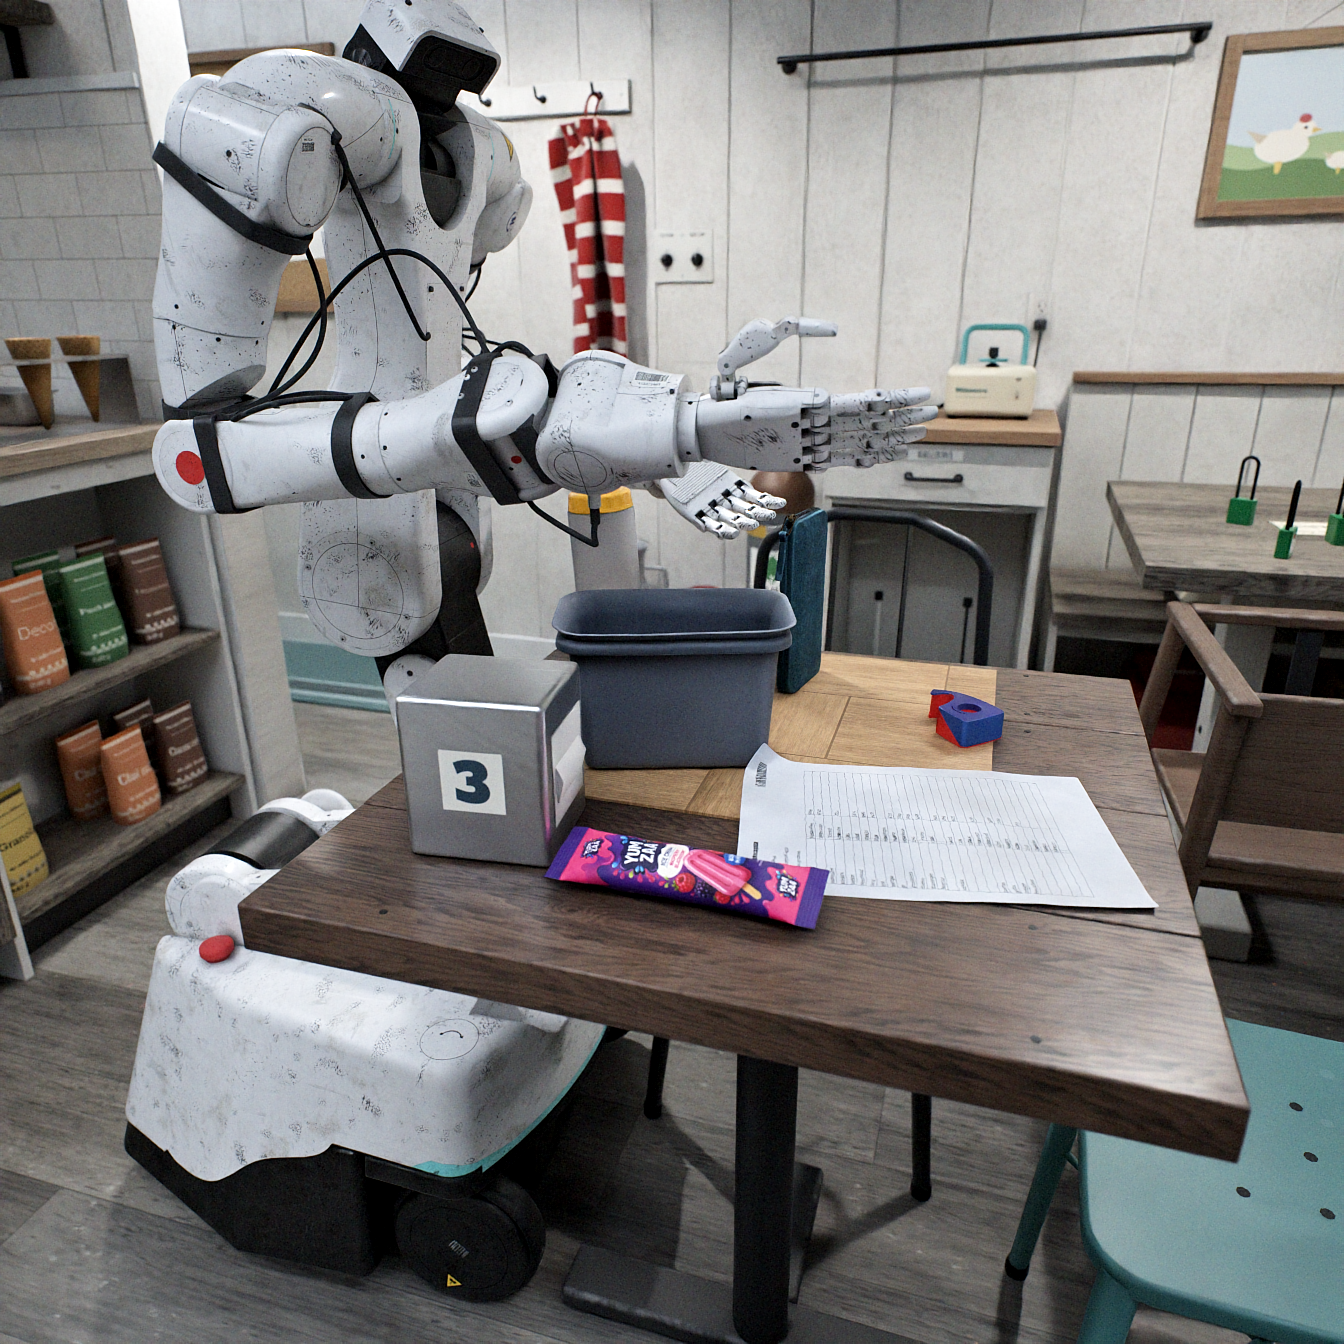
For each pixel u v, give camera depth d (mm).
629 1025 660
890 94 2464
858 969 658
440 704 739
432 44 935
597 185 2644
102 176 1941
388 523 1069
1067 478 2591
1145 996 632
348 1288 1269
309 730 2854
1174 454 2499
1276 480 2452
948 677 1133
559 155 2643
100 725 2257
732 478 1173
